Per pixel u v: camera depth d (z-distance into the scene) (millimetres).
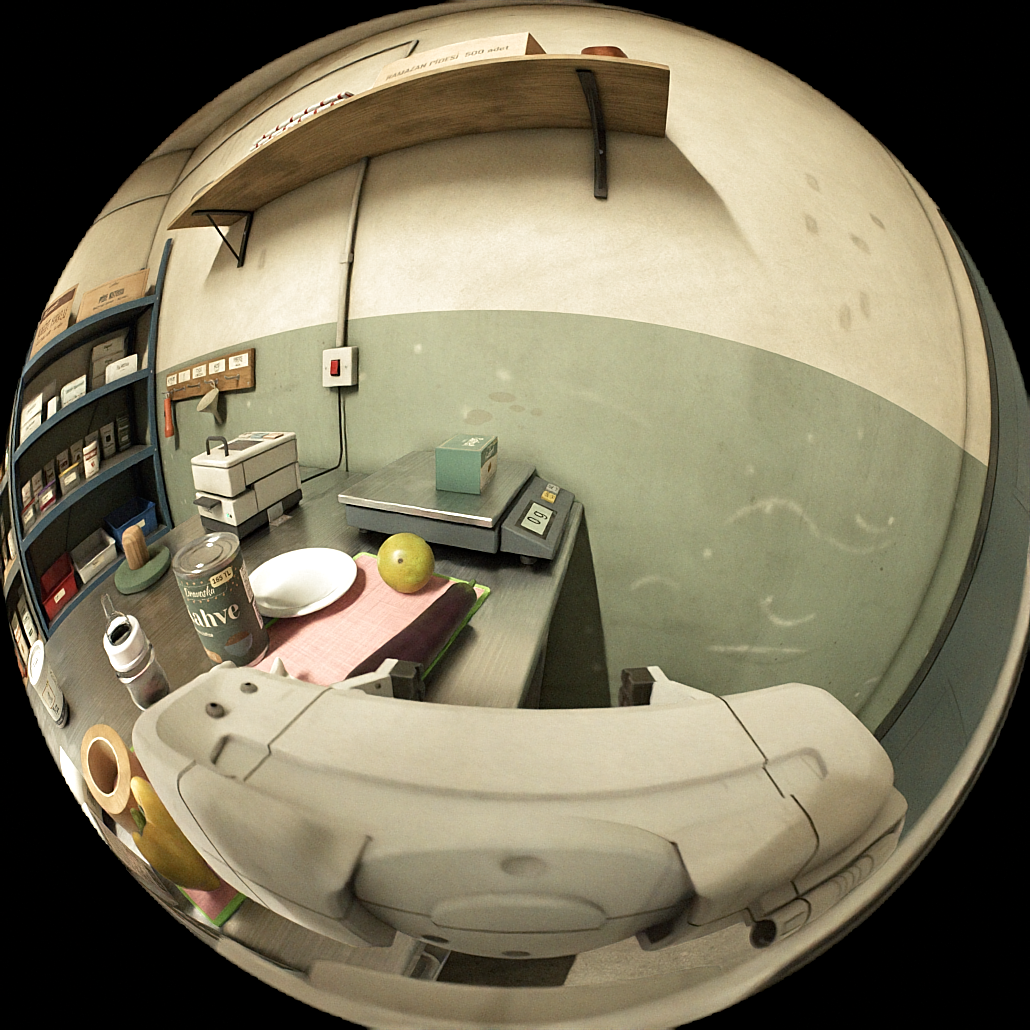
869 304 446
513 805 66
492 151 525
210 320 825
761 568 749
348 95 283
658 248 561
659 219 532
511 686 366
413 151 542
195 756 50
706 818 55
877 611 693
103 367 732
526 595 504
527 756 80
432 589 497
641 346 649
